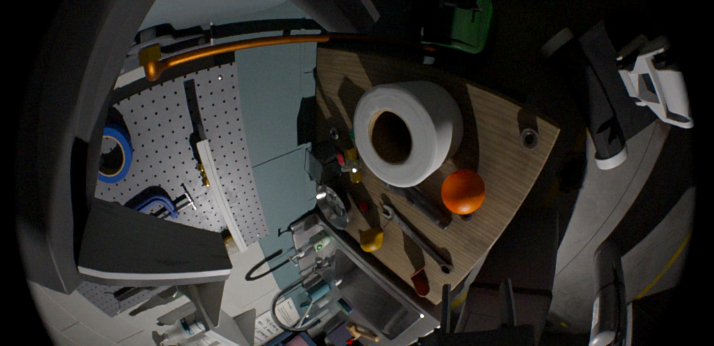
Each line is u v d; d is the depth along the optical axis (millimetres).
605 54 292
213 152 422
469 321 606
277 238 764
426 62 791
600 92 373
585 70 395
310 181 749
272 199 659
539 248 654
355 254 716
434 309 552
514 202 290
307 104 581
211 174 351
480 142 306
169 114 306
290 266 919
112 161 233
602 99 375
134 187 293
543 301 433
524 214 923
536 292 480
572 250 748
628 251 400
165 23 126
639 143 310
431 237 460
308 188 759
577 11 355
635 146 336
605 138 403
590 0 259
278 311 1042
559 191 773
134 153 272
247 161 504
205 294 547
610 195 513
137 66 216
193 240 65
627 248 409
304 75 524
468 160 334
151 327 425
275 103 508
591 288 622
